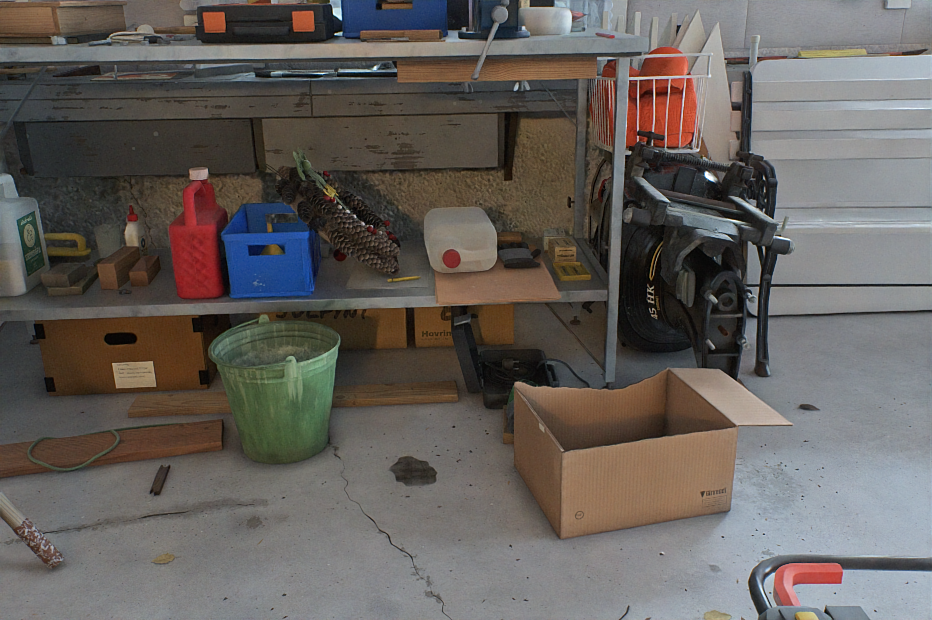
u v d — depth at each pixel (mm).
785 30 3122
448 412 2249
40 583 1621
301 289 2229
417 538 1731
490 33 1958
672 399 1997
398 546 1708
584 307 2639
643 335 2486
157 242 3249
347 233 2203
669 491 1746
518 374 2439
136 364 2363
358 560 1667
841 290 2853
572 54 2033
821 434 2111
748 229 2105
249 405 1943
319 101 2720
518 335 2747
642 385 2004
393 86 2716
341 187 2442
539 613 1518
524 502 1847
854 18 3124
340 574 1629
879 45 3162
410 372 2489
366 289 2281
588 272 2345
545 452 1746
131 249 2414
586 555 1672
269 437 1976
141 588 1601
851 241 2830
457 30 2576
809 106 2753
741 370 2470
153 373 2375
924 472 1942
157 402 2281
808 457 2009
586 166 3247
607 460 1684
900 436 2098
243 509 1839
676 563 1645
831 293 2853
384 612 1527
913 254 2848
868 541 1705
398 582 1604
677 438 1710
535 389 1936
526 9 2209
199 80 2718
